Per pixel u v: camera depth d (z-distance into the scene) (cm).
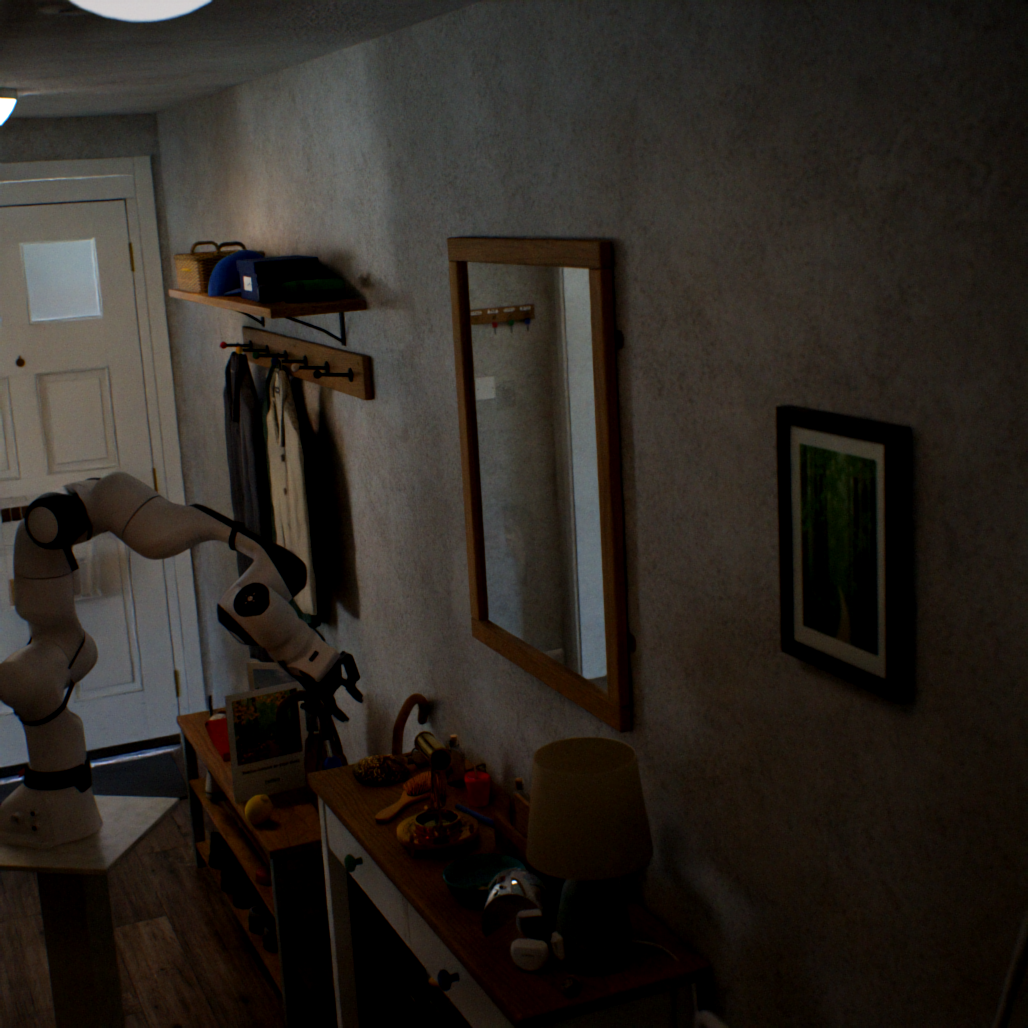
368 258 342.0
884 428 173.7
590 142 235.7
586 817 224.7
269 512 440.2
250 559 451.4
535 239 253.9
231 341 475.9
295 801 392.6
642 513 236.2
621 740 254.0
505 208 268.8
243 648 520.1
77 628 297.7
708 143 204.3
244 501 452.8
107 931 311.4
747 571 209.7
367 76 326.4
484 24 266.6
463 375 291.8
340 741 379.1
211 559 550.4
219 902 446.2
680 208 213.3
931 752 177.3
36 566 288.3
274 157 402.4
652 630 238.3
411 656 351.6
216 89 437.8
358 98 333.7
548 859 227.8
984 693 167.2
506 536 285.2
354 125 338.7
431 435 319.4
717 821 227.1
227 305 376.7
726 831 225.0
